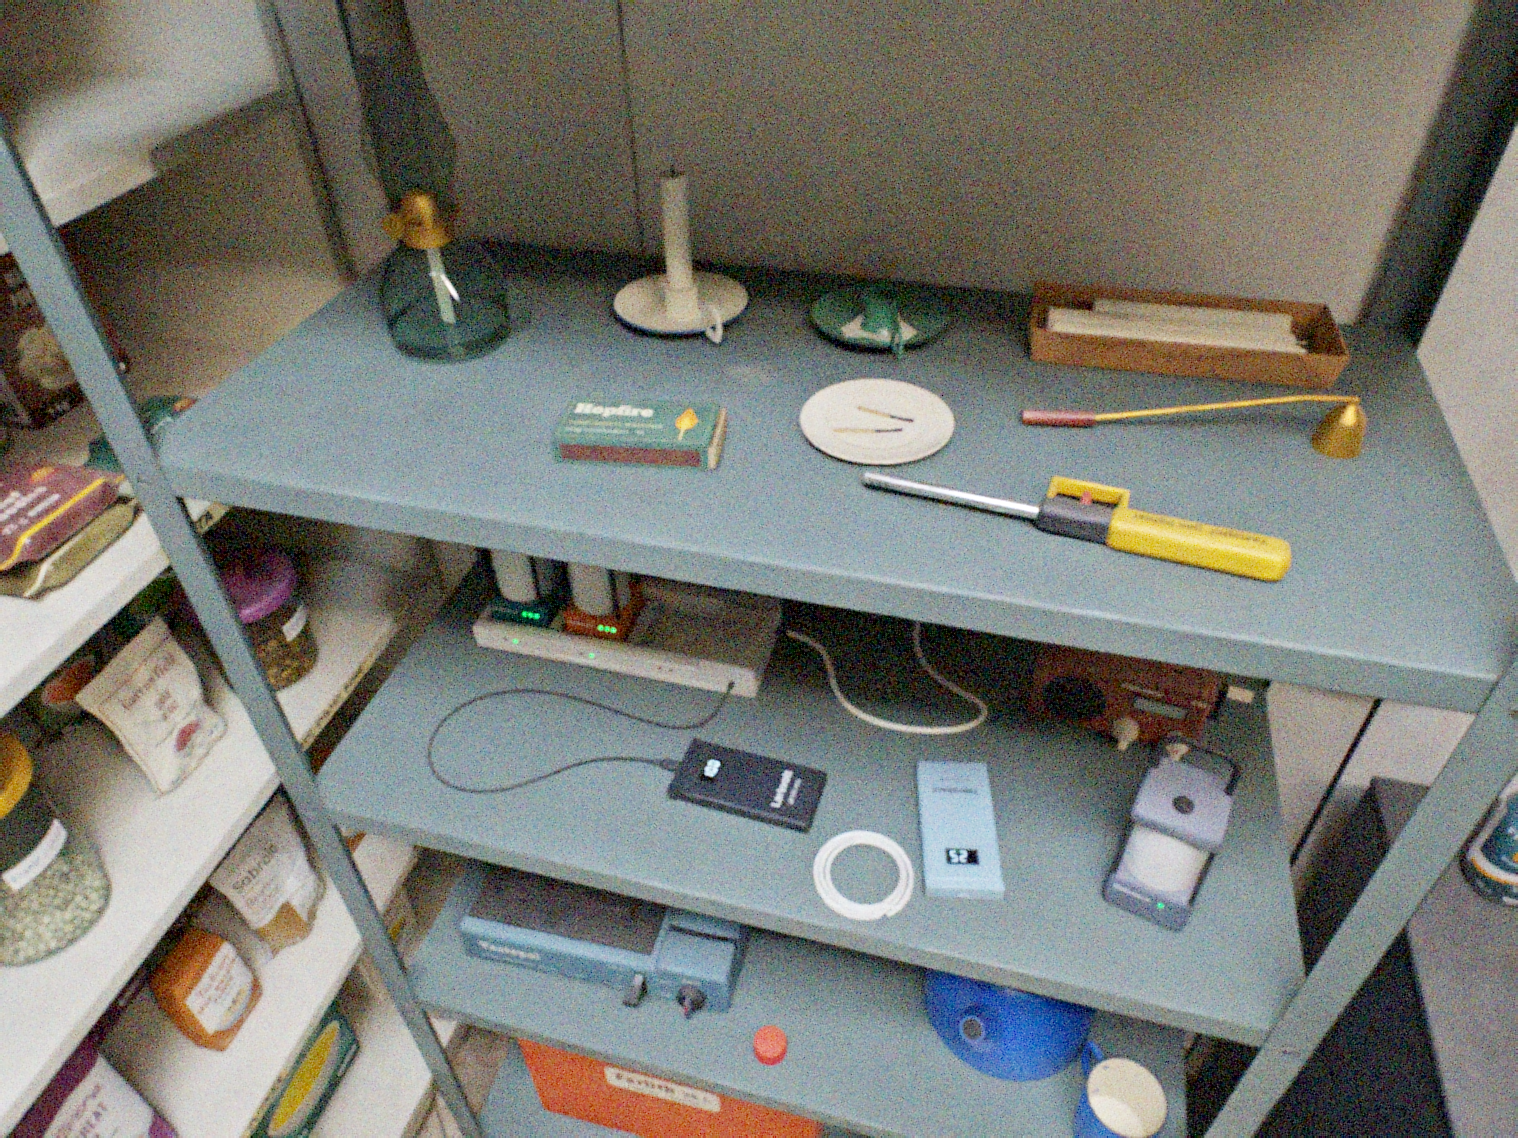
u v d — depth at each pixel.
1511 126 0.714
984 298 0.901
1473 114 0.739
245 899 1.208
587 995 1.230
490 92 0.940
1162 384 0.783
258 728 0.920
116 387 0.686
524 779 1.006
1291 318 0.825
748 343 0.846
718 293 0.907
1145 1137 1.011
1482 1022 0.875
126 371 1.129
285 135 0.986
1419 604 0.591
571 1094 1.471
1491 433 0.894
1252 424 0.738
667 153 0.932
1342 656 0.563
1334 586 0.604
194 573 0.796
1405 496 0.670
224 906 1.354
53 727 1.118
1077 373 0.798
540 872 0.954
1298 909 1.232
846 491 0.686
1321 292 0.857
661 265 0.966
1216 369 0.780
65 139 0.845
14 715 1.164
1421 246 0.803
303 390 0.801
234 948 1.198
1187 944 0.860
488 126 0.962
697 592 1.146
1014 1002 1.099
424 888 1.822
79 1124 0.979
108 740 1.132
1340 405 0.700
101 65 0.992
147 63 0.977
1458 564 0.617
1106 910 0.886
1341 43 0.745
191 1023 1.150
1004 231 0.896
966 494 0.655
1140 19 0.769
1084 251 0.888
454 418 0.765
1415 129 0.767
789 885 0.910
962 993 1.132
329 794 0.996
